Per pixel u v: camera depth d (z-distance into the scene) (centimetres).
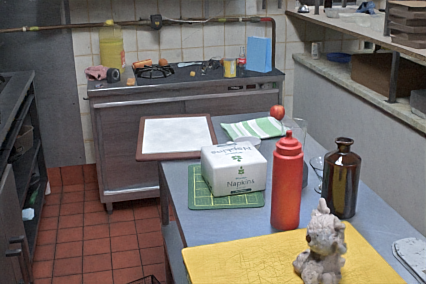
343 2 308.4
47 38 305.1
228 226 124.9
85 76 319.3
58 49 309.1
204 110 291.4
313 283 97.9
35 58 307.6
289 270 104.9
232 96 292.4
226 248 113.5
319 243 95.8
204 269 106.0
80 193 331.8
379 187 249.1
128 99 277.9
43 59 309.1
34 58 307.5
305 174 142.5
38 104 318.4
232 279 102.5
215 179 136.6
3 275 167.3
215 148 147.7
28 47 304.1
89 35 310.6
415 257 107.1
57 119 325.0
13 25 297.1
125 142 289.3
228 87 289.3
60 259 258.9
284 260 108.4
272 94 298.0
